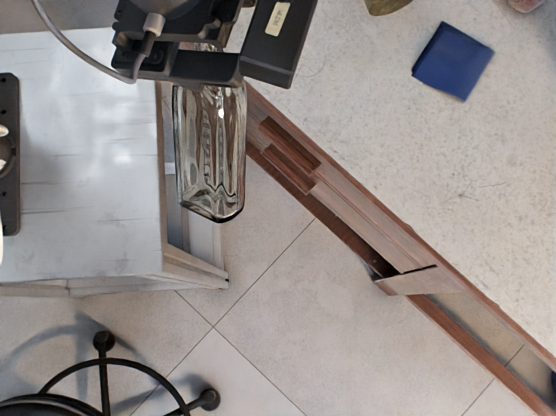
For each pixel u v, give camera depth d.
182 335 1.651
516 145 0.808
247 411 1.624
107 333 1.609
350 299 1.657
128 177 0.782
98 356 1.562
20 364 1.648
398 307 1.652
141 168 0.783
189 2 0.394
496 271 0.788
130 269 0.767
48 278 0.767
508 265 0.788
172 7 0.393
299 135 0.816
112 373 1.641
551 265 0.788
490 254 0.791
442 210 0.799
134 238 0.772
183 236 1.441
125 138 0.788
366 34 0.830
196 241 1.533
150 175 0.782
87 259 0.770
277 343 1.645
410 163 0.807
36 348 1.653
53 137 0.790
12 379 1.643
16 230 0.766
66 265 0.769
